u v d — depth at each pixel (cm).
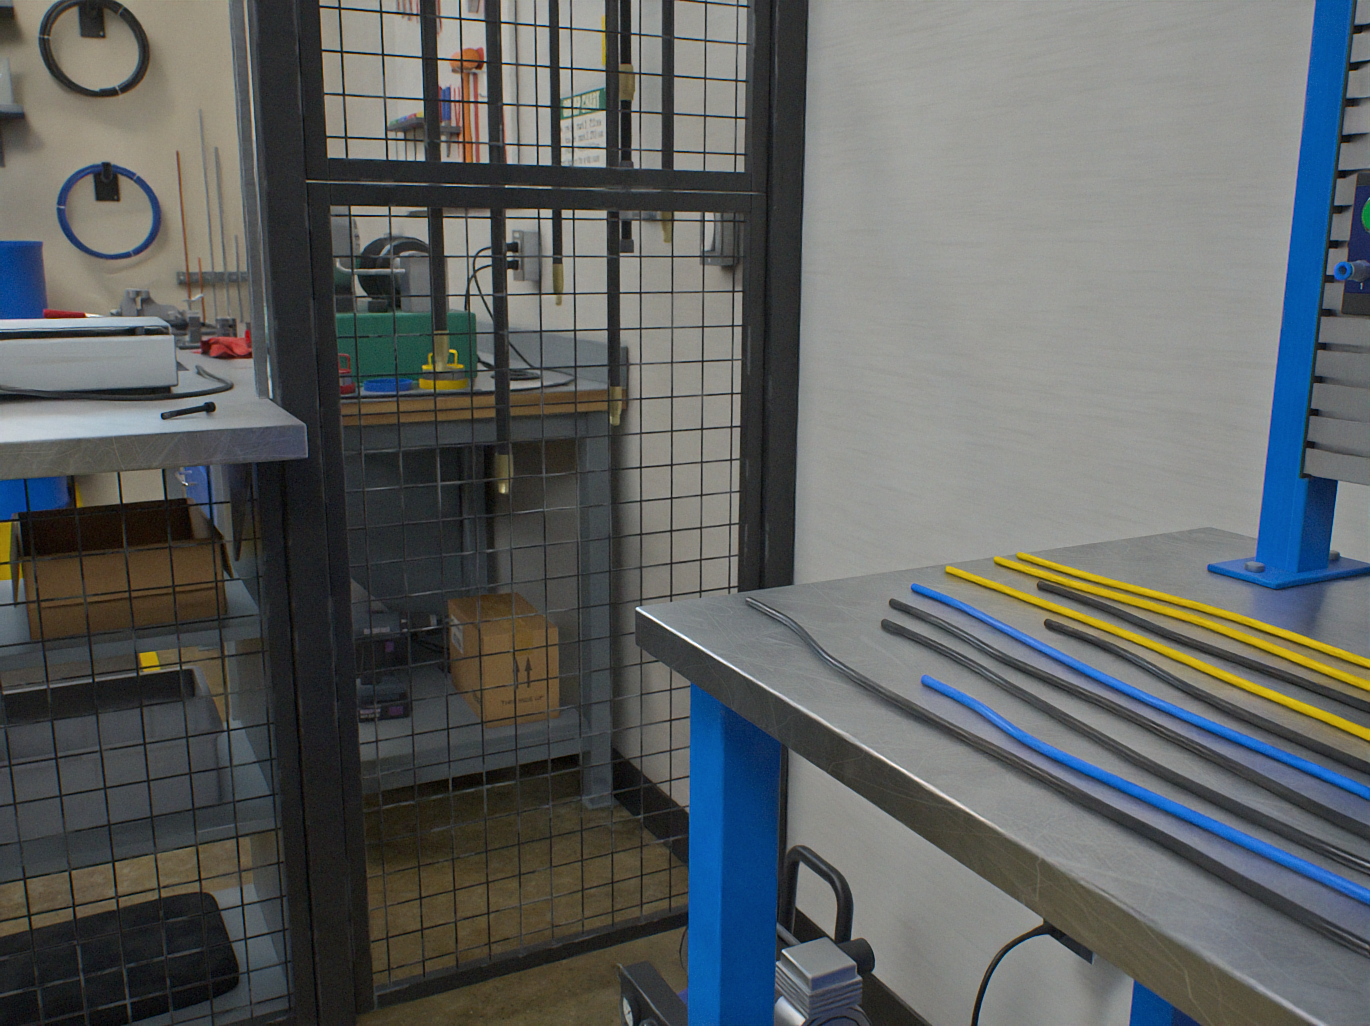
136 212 447.9
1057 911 52.5
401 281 251.0
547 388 240.7
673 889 229.7
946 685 71.8
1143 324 128.3
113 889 228.2
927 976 173.4
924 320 160.3
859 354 173.8
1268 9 111.9
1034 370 143.2
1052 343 140.2
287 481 156.1
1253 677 75.1
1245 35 114.3
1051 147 137.5
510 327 298.1
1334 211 90.3
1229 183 117.4
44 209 434.3
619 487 252.9
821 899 197.1
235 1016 174.7
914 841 173.1
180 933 188.5
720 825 86.9
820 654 77.7
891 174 163.5
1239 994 44.4
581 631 258.0
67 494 420.9
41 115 428.2
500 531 324.9
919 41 155.8
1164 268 125.2
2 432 129.2
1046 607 88.7
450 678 282.7
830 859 193.5
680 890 229.4
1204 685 73.7
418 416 225.8
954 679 74.5
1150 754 63.6
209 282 458.2
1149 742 65.2
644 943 211.9
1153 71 124.1
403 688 257.3
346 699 166.7
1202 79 119.0
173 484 427.5
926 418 161.8
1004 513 150.1
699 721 88.2
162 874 233.8
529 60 274.9
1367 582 96.7
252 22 145.1
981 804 57.8
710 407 214.7
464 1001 195.3
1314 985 43.7
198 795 170.8
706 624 85.1
